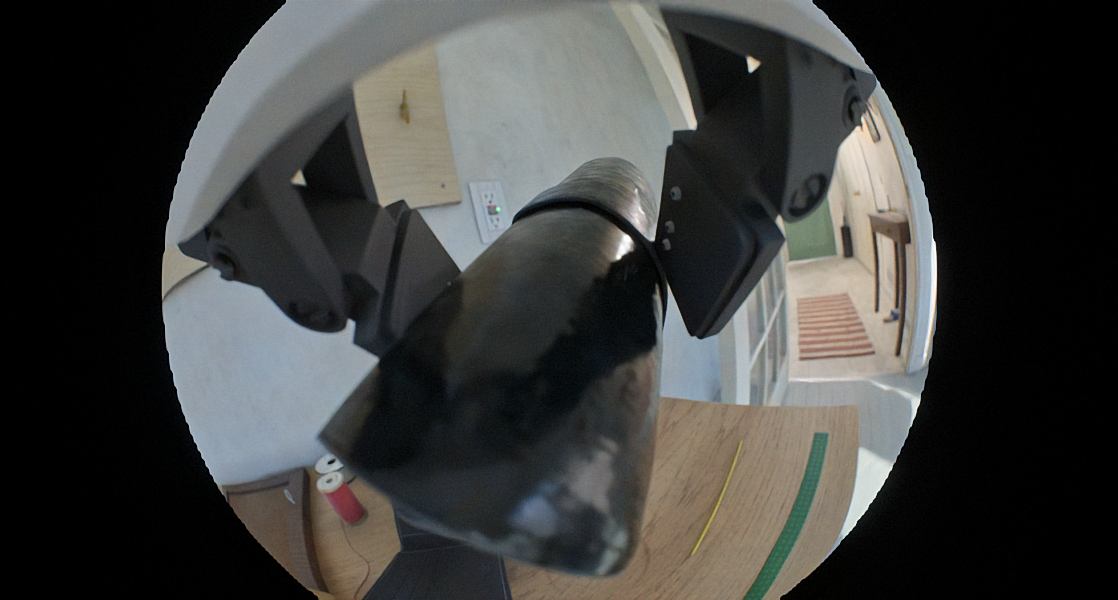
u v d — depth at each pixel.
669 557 0.110
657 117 1.098
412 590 0.073
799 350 1.417
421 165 0.408
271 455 0.212
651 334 0.052
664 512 0.152
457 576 0.095
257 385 0.225
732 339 0.523
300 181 0.279
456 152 0.468
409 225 0.051
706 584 0.076
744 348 0.561
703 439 0.214
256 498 0.124
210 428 0.127
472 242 0.480
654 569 0.105
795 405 0.994
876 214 0.981
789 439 0.159
